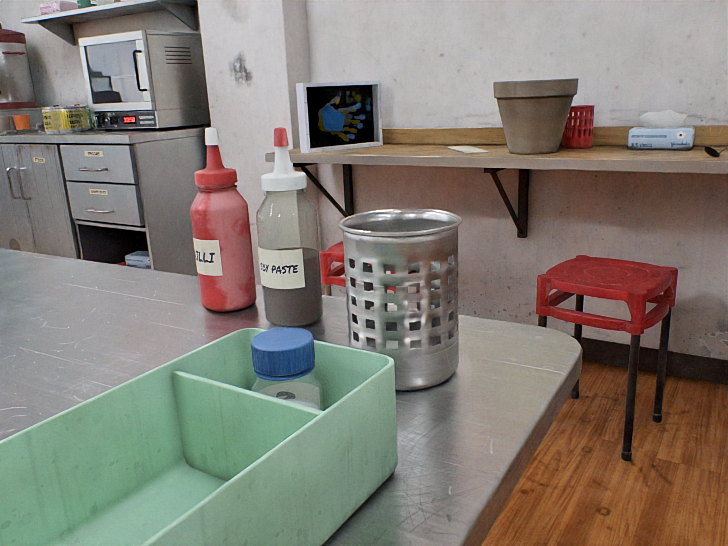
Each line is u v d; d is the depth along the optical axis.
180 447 0.402
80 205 2.783
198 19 2.862
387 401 0.371
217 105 2.736
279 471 0.291
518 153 1.924
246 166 2.739
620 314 2.206
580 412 1.945
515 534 1.430
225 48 2.632
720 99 1.885
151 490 0.380
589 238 2.194
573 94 1.843
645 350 2.186
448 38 2.274
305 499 0.311
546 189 2.229
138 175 2.559
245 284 0.700
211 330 0.652
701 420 1.869
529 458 0.439
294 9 2.495
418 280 0.472
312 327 0.647
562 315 1.694
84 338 0.645
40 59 3.535
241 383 0.444
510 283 2.393
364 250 0.475
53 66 3.491
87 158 2.672
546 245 2.281
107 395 0.352
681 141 1.826
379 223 0.549
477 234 2.413
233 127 2.720
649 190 2.053
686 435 1.794
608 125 2.068
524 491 1.580
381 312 0.482
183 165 2.734
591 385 2.114
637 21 1.947
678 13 1.885
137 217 2.600
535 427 0.447
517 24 2.136
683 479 1.599
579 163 1.754
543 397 0.482
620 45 1.989
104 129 3.088
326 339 0.614
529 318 2.389
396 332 0.483
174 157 2.688
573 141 2.004
